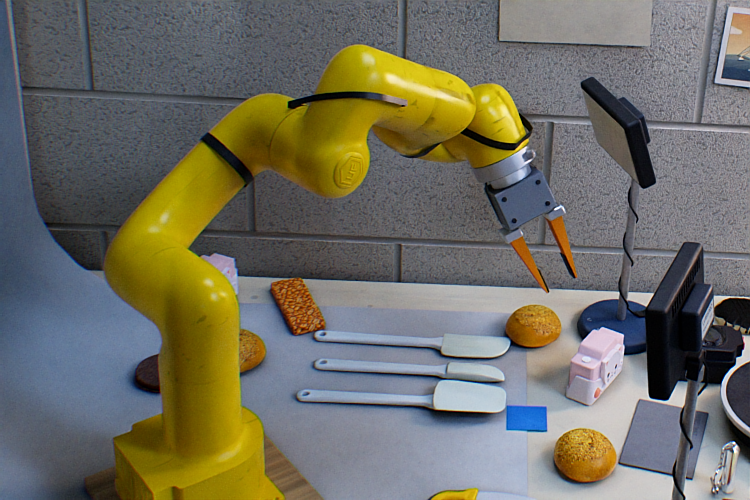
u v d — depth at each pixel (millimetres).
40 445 1463
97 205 1792
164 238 1353
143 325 1705
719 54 1759
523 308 1766
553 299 1859
